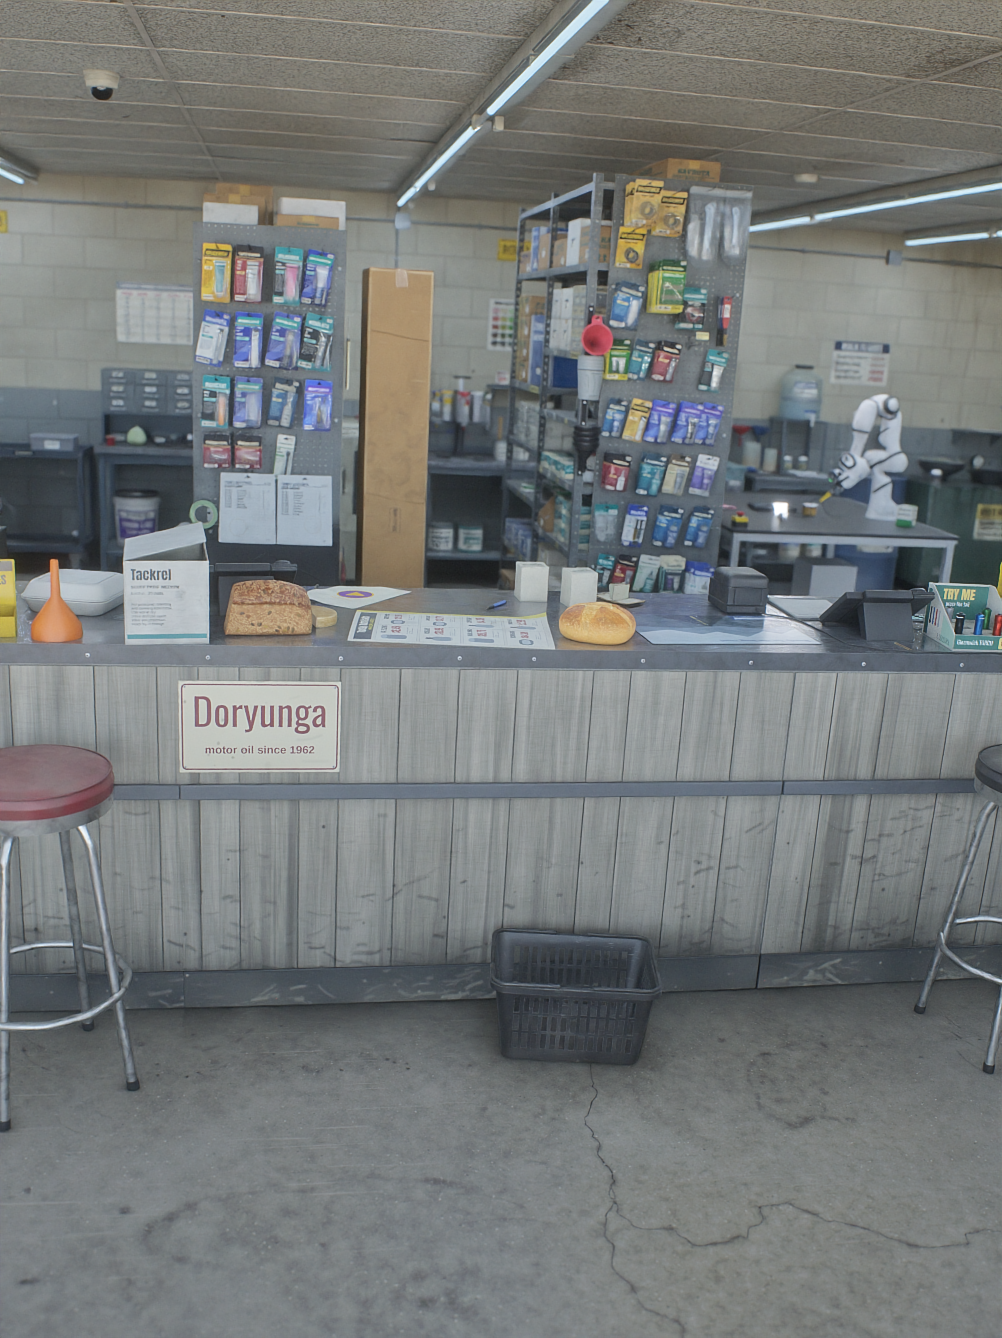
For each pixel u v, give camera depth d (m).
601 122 5.098
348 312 8.664
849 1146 2.871
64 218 8.205
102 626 3.171
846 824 3.469
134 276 8.376
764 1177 2.749
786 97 4.319
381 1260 2.440
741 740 3.346
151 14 3.582
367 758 3.192
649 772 3.328
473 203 8.597
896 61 3.648
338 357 5.112
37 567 8.645
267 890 3.246
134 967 3.245
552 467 6.038
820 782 3.402
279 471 5.160
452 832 3.286
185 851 3.182
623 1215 2.607
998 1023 3.165
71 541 8.700
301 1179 2.662
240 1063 3.068
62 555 8.798
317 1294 2.342
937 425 9.576
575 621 3.267
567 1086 3.052
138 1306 2.282
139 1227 2.486
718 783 3.353
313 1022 3.268
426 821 3.265
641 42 3.636
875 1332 2.315
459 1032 3.262
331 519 5.131
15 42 4.040
